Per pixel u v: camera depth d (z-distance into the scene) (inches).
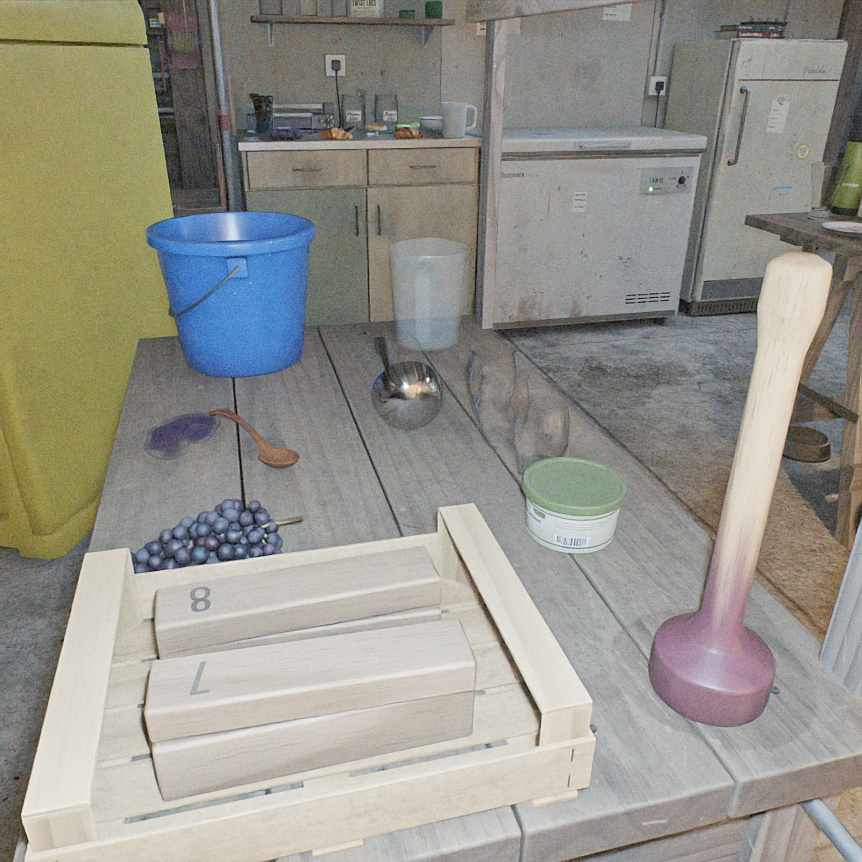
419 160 120.79
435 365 43.35
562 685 17.18
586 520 26.17
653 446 99.65
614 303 139.57
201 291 38.78
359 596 20.25
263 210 118.03
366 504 29.75
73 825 14.56
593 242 133.36
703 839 22.11
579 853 18.03
